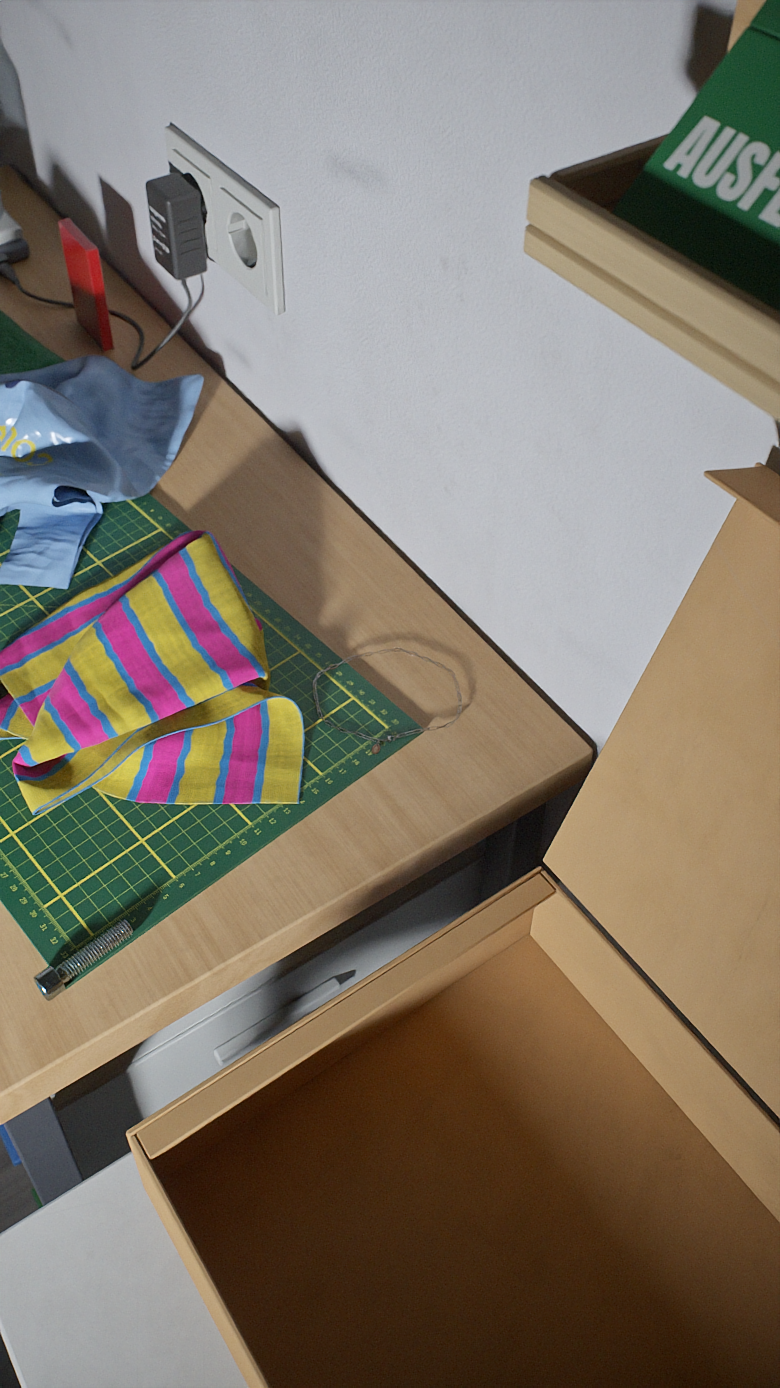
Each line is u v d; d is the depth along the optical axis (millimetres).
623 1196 549
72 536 828
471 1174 556
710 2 445
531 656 741
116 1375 503
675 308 363
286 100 734
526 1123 572
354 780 692
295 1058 536
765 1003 513
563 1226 540
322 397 850
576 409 608
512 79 553
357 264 738
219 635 743
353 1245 535
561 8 510
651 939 556
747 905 516
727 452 528
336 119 694
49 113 1108
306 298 813
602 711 696
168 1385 500
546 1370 500
